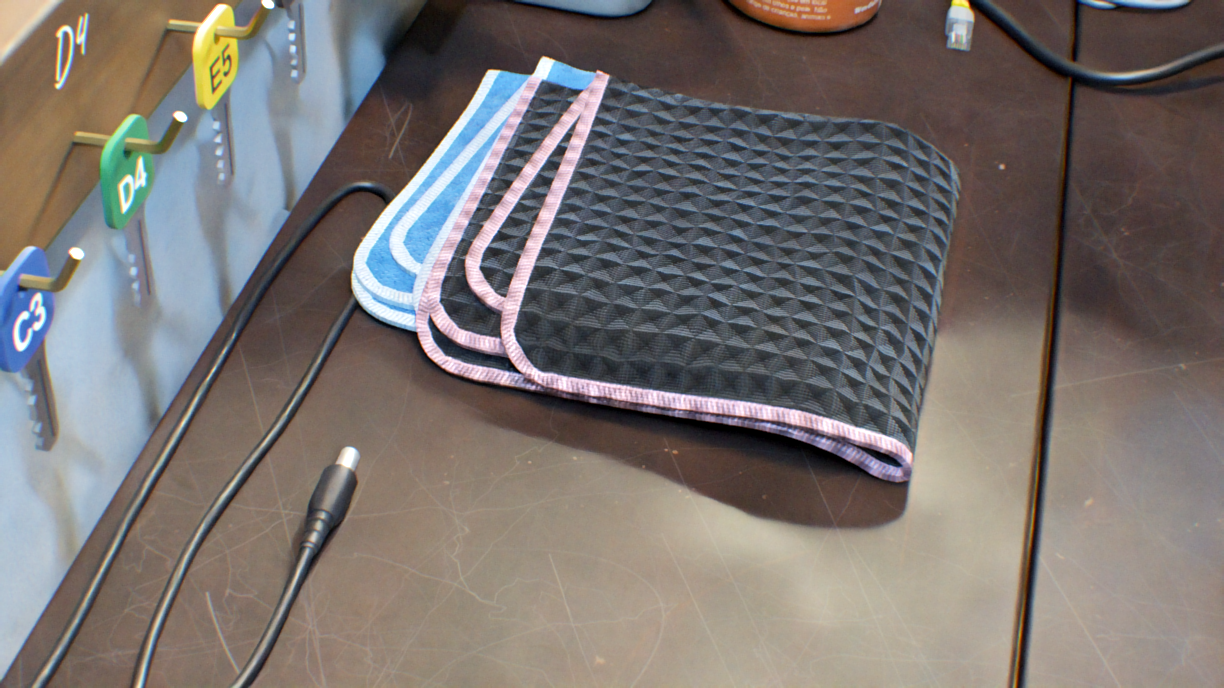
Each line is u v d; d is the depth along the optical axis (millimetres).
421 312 605
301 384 584
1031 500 579
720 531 556
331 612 520
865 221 635
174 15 500
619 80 691
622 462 575
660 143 663
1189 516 577
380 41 753
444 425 581
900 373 596
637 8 772
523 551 544
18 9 423
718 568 545
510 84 714
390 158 686
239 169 623
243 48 601
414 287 613
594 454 577
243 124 617
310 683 500
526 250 610
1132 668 527
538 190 640
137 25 477
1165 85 774
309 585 527
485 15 768
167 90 507
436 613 523
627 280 603
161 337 585
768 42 770
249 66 610
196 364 593
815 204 640
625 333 588
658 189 642
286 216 684
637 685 509
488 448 575
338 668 505
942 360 625
